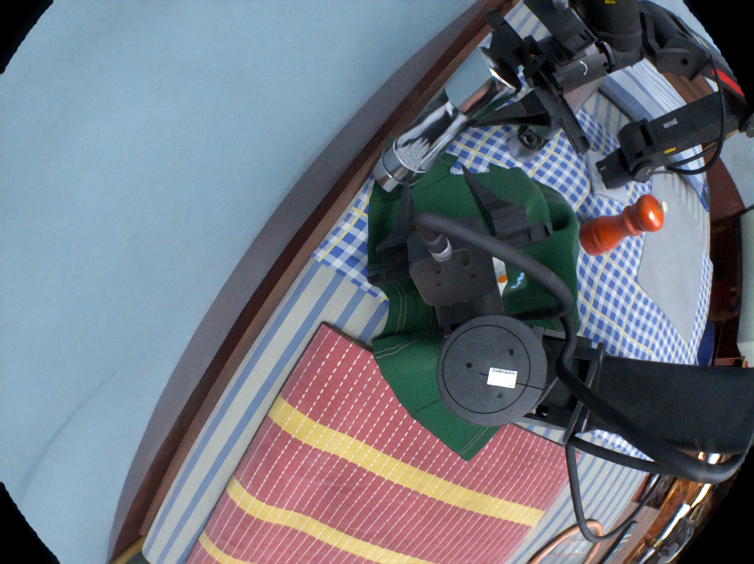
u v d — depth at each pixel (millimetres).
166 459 431
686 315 370
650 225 252
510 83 179
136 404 269
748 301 346
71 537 127
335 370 334
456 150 415
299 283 387
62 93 65
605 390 143
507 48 187
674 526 375
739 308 394
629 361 136
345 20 220
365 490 330
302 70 229
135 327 221
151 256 202
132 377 244
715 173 495
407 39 353
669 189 416
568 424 149
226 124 197
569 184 410
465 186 401
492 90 188
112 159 123
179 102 144
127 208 155
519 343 141
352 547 313
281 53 192
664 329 369
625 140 302
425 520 321
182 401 395
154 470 393
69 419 156
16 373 89
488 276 161
